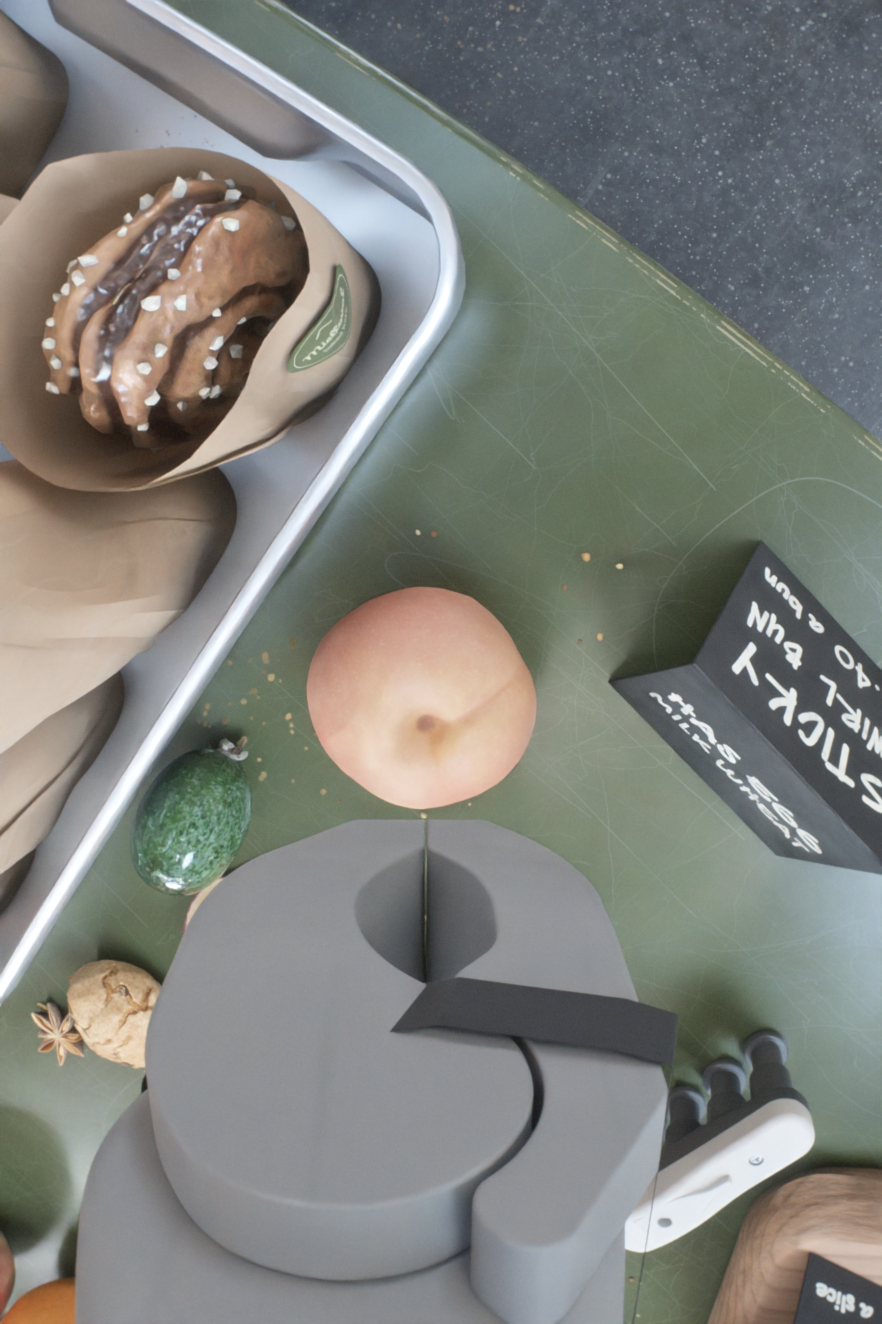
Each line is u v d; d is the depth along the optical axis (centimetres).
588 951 15.1
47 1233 54.7
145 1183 11.9
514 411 40.7
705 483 40.2
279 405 33.8
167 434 31.7
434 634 36.3
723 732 36.6
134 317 25.8
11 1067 52.0
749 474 39.9
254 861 18.3
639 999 45.6
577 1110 11.8
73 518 29.6
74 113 40.1
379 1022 13.4
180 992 13.9
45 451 29.4
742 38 115.7
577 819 44.1
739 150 118.9
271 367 30.3
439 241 33.2
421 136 38.8
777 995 44.6
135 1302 10.3
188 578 38.7
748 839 43.2
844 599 40.4
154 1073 12.2
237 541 43.2
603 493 40.9
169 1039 12.9
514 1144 11.3
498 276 39.6
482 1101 11.9
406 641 36.1
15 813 37.9
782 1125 38.6
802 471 39.5
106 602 30.9
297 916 16.0
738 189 120.0
